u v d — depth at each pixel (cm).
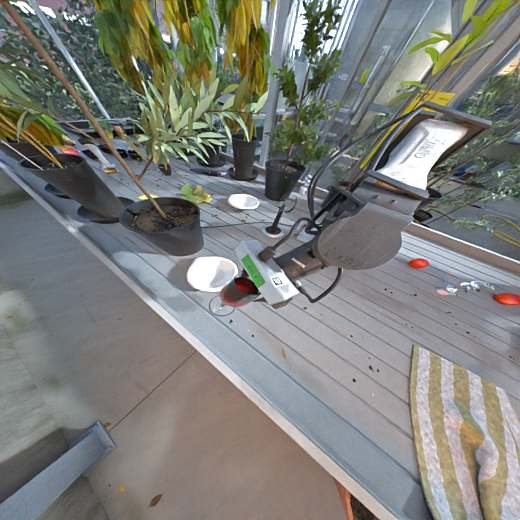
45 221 147.1
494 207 269.6
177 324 34.9
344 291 49.6
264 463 68.4
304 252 18.5
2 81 16.4
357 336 41.0
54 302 102.2
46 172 39.9
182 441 70.1
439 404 33.1
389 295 50.3
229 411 77.7
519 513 24.2
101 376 81.4
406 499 25.2
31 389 74.1
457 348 41.9
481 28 29.5
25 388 73.0
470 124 18.6
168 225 38.9
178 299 42.7
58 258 123.3
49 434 65.2
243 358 35.4
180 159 102.8
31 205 159.3
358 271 55.6
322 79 40.5
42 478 49.5
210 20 56.4
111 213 58.3
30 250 125.5
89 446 63.4
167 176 86.6
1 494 47.5
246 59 53.1
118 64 80.1
